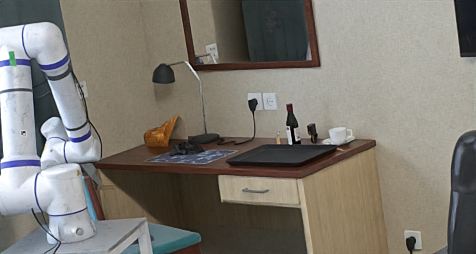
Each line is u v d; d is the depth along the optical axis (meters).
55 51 4.878
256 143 5.714
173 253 5.335
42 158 5.182
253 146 5.656
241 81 5.846
